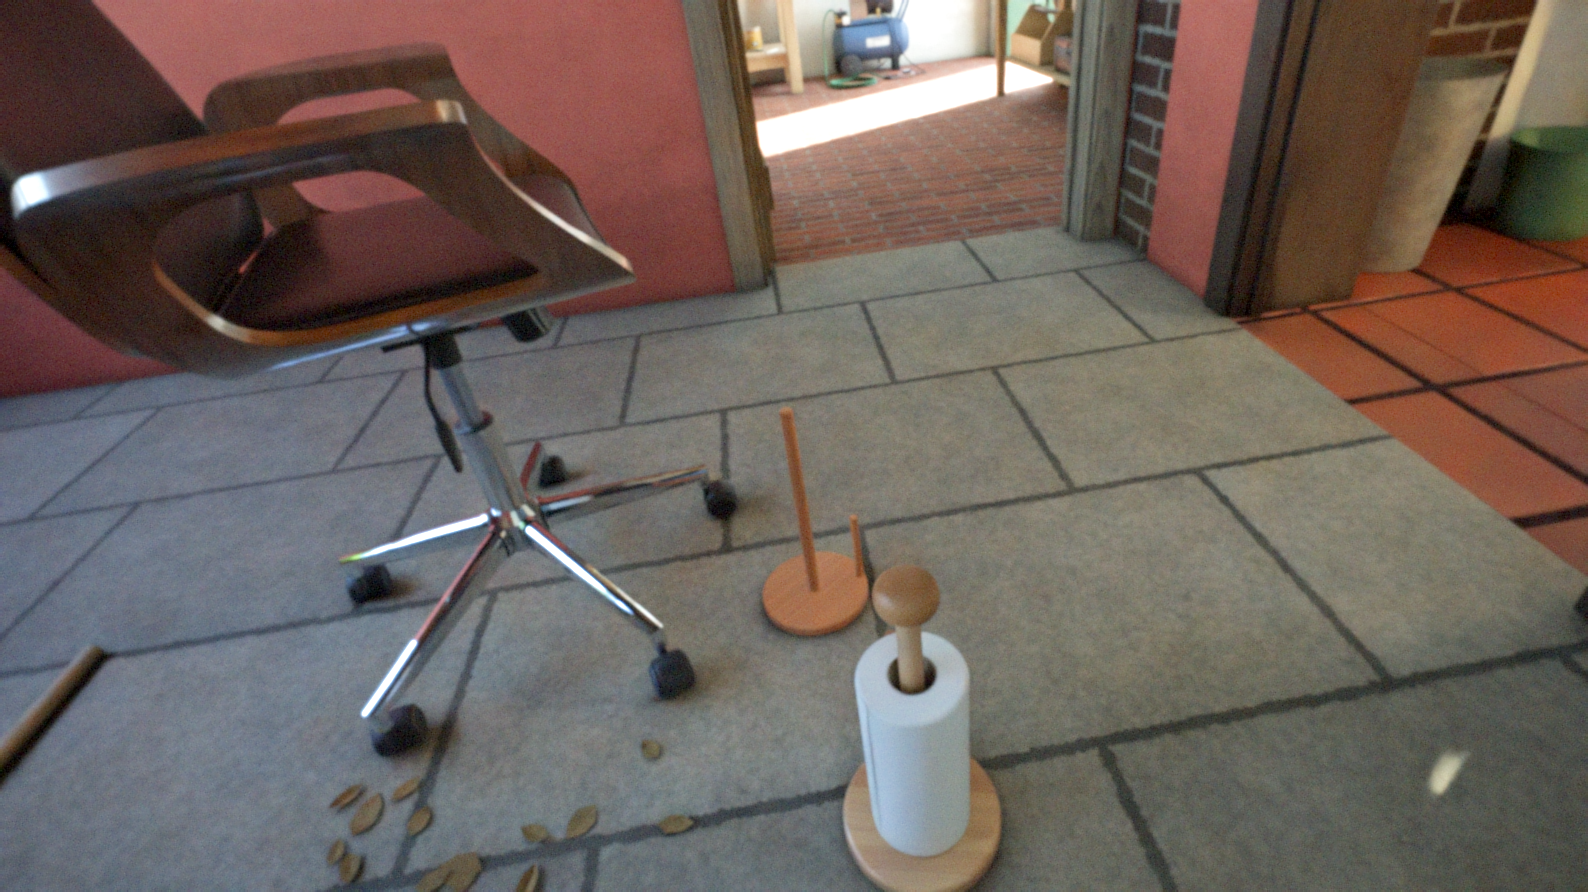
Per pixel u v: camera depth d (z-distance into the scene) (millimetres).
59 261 540
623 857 828
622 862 823
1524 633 958
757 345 1850
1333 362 1536
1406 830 775
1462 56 1892
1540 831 762
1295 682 930
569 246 712
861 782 854
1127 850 784
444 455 1561
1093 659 987
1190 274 1867
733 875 801
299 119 1762
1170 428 1399
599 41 1768
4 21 679
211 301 778
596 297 2100
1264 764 847
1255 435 1357
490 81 1779
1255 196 1578
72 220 527
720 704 983
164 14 1620
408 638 1135
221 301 854
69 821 930
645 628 974
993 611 1071
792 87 4786
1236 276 1684
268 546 1358
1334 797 810
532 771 927
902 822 747
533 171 1104
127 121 785
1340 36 1425
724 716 967
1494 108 1980
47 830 922
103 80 779
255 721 1032
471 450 1005
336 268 781
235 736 1014
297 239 897
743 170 1961
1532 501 1152
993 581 1119
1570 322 1580
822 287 2116
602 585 1010
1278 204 1582
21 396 2011
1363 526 1142
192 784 957
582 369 1831
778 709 968
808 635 1066
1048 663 988
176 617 1223
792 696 983
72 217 525
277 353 669
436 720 1004
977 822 804
